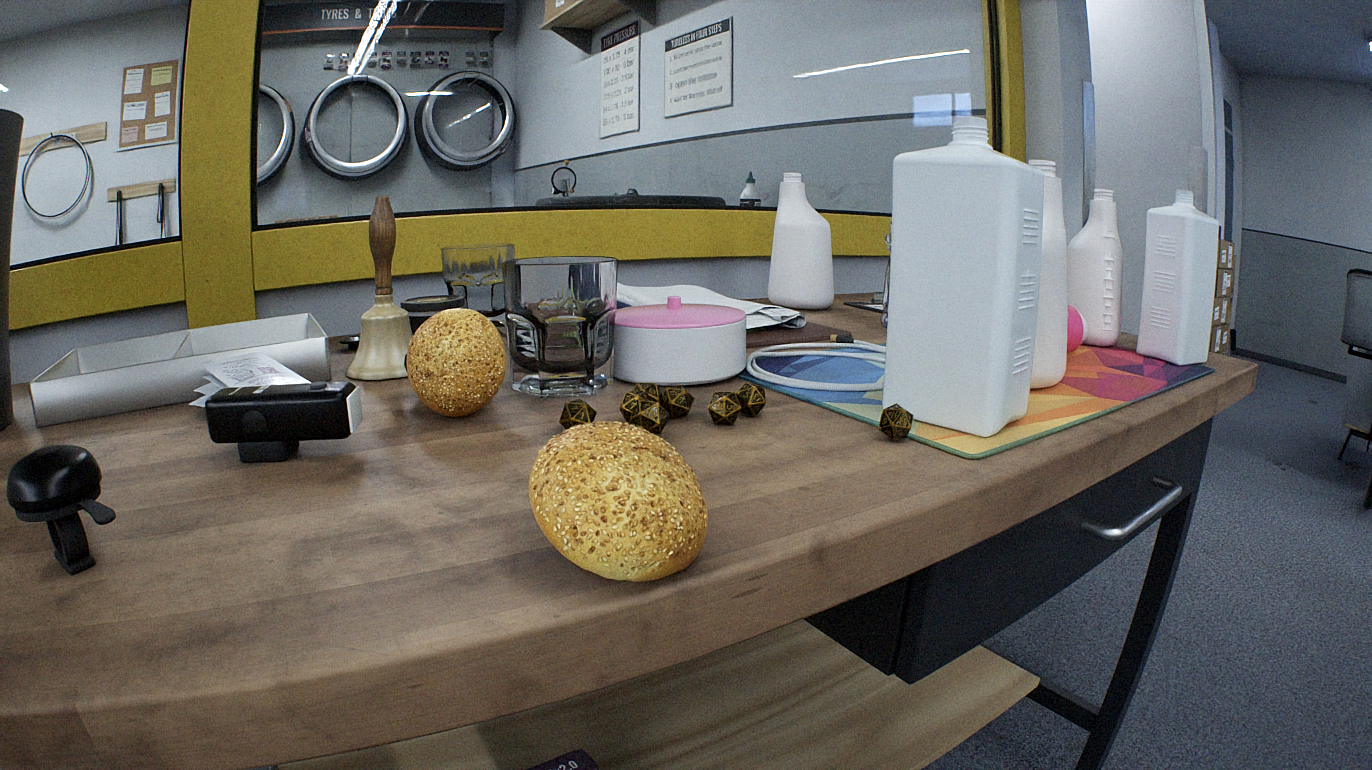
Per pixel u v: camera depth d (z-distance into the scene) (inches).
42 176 119.79
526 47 173.55
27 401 19.92
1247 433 116.01
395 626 8.98
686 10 107.83
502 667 9.17
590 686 10.02
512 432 17.56
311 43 150.66
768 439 17.16
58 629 7.31
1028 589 20.07
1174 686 47.29
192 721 6.92
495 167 187.66
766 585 11.37
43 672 6.28
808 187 90.50
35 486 8.03
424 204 178.80
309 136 152.37
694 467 15.30
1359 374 80.42
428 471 14.81
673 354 21.53
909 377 18.14
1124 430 18.07
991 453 15.82
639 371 21.96
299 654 8.05
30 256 122.89
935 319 17.25
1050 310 20.62
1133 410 19.62
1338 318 167.09
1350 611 50.10
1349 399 83.50
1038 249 16.71
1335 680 40.65
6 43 101.30
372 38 158.81
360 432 17.35
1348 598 52.60
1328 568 60.05
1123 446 18.28
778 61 90.97
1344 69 132.21
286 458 15.08
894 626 17.91
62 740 5.84
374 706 8.28
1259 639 50.54
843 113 82.47
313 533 11.57
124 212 136.31
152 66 129.27
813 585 11.97
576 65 147.43
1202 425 27.86
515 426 18.05
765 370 24.02
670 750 36.17
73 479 8.65
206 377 18.35
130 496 12.37
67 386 17.18
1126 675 34.18
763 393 18.96
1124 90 89.87
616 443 10.46
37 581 8.39
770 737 37.11
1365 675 39.41
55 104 116.49
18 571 8.52
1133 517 20.99
